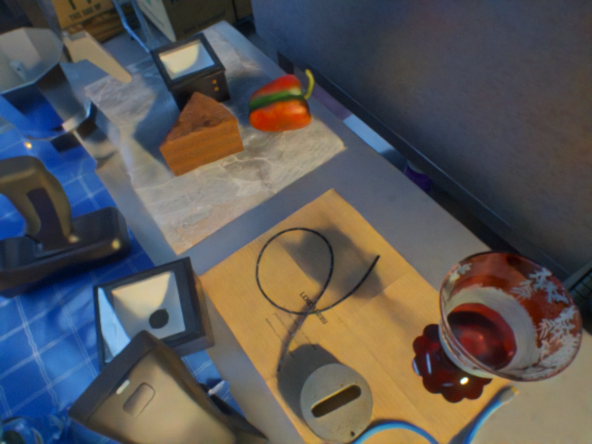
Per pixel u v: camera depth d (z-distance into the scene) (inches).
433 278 18.51
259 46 84.42
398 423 15.23
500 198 19.09
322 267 18.96
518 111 15.65
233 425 14.05
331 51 23.78
